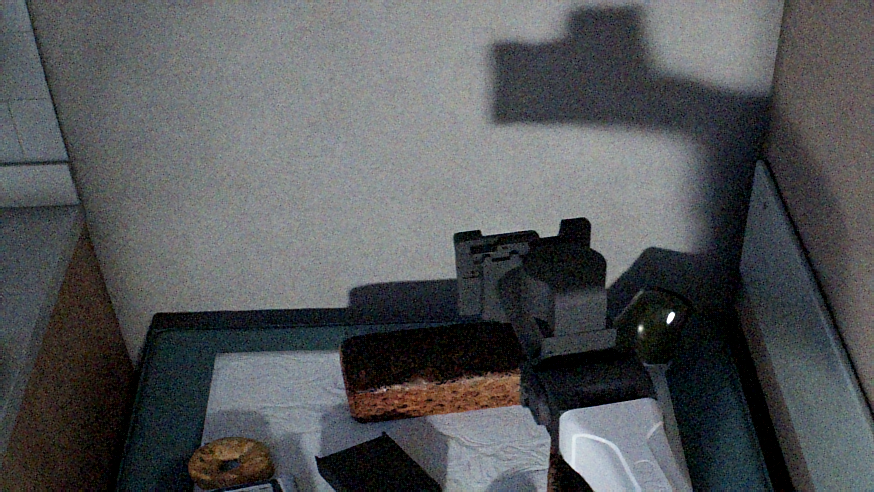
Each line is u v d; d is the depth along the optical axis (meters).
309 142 1.461
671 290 1.704
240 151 1.458
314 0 1.326
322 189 1.513
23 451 1.229
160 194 1.489
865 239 1.164
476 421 1.468
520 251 1.038
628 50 1.420
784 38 1.405
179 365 1.518
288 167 1.483
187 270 1.581
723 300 1.730
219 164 1.468
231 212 1.522
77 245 1.465
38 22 1.299
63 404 1.374
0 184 1.429
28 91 1.351
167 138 1.431
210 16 1.323
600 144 1.513
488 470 1.405
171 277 1.586
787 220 1.414
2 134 1.388
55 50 1.327
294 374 1.517
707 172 1.563
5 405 1.181
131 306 1.614
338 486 1.339
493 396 1.467
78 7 1.293
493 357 1.457
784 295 1.418
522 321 1.000
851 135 1.187
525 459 1.422
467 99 1.443
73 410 1.409
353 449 1.365
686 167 1.553
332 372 1.524
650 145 1.522
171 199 1.496
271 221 1.539
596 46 1.411
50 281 1.345
